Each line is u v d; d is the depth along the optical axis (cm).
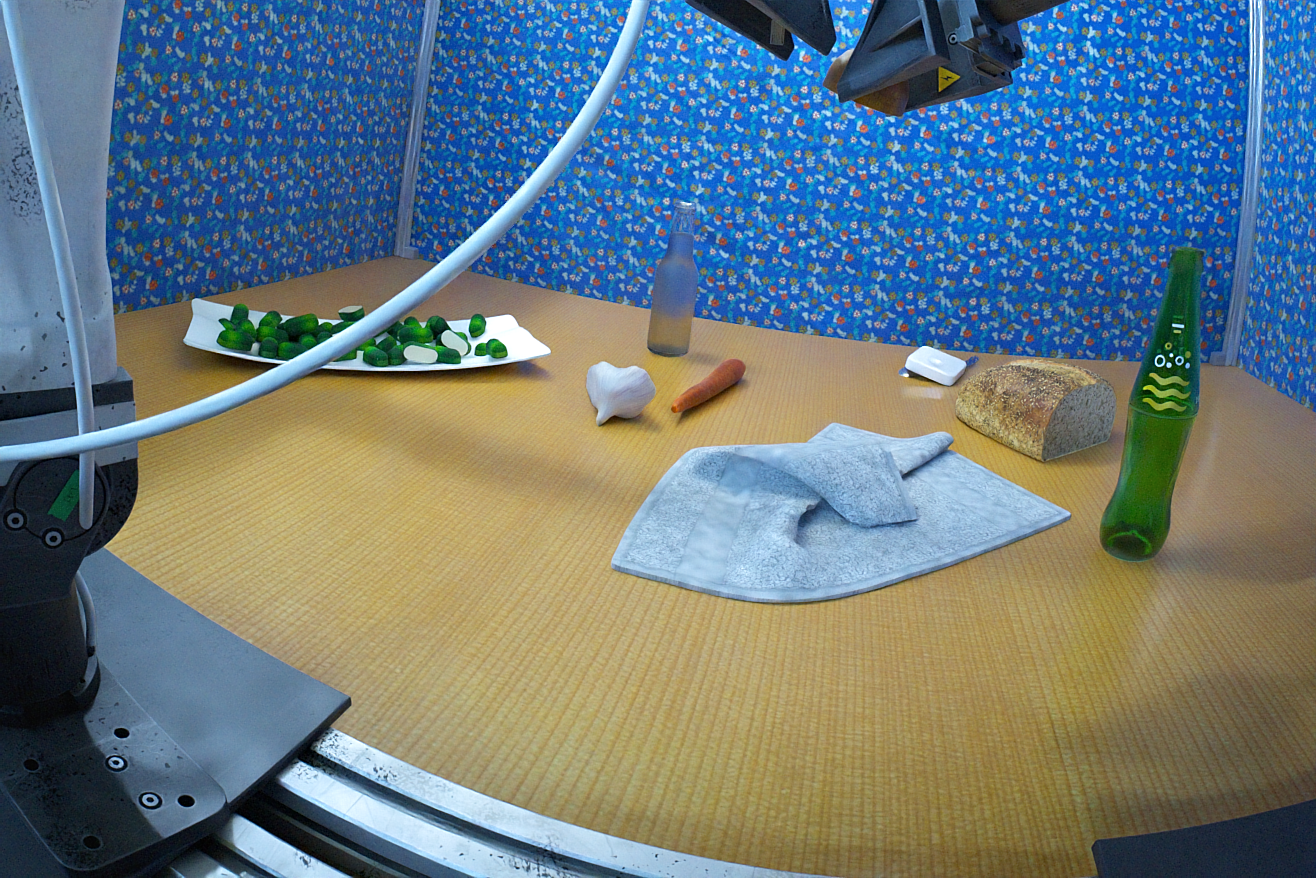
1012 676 29.4
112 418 18.4
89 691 15.5
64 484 16.1
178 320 69.2
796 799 21.7
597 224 114.2
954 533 46.2
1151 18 97.7
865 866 17.3
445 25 126.9
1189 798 16.5
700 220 110.3
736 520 48.3
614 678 30.3
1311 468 48.2
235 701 19.3
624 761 24.1
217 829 12.6
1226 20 94.3
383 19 114.6
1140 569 38.5
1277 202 81.7
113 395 18.6
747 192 109.3
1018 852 16.5
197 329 62.5
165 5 72.7
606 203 114.4
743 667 31.8
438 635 31.7
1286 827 10.1
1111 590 36.5
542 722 26.2
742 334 100.8
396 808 17.0
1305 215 74.2
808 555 41.5
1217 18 94.8
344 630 30.3
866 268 102.9
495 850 15.4
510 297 106.2
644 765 23.9
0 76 17.2
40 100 18.2
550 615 35.3
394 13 117.5
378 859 15.1
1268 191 84.6
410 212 122.0
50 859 8.1
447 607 34.5
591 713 27.3
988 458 60.6
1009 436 62.7
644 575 40.4
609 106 117.0
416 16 124.0
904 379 84.3
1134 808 17.1
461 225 120.0
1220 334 86.6
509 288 111.3
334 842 15.4
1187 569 37.1
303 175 97.3
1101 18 99.8
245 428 50.5
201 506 38.1
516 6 124.0
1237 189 89.8
